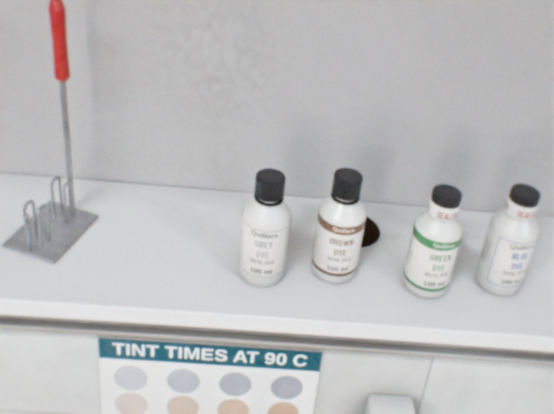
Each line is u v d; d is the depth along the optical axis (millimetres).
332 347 989
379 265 785
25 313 700
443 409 1059
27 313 700
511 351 1014
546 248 840
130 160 844
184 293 721
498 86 799
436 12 753
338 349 994
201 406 1047
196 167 850
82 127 820
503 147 840
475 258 812
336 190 708
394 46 773
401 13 753
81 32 761
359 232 726
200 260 762
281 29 761
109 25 757
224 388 1028
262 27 760
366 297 743
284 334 993
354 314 722
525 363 1011
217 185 863
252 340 982
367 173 857
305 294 738
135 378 1015
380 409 1018
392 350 994
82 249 758
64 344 982
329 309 724
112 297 707
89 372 1011
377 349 993
